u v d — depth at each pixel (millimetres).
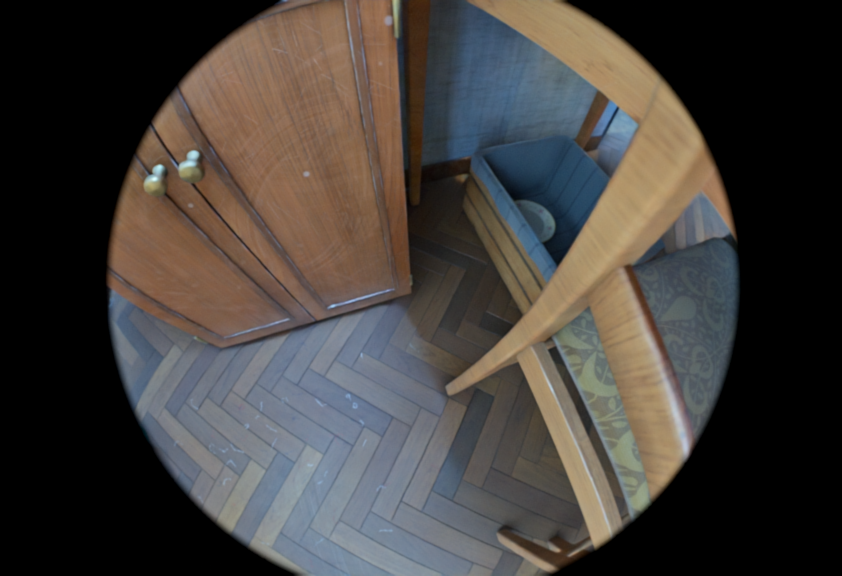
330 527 545
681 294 297
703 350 266
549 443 633
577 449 262
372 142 334
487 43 663
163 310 462
